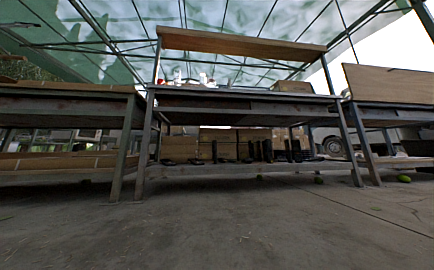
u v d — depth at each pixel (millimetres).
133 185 1158
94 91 920
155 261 363
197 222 557
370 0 2365
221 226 527
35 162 818
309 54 1397
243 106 1156
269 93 1107
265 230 498
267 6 2779
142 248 411
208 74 5612
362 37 2810
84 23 3023
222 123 1637
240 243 430
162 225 537
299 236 462
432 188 997
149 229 511
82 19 2935
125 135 875
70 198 853
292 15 2838
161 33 1130
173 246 419
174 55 4554
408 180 1153
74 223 558
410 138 2821
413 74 1453
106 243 436
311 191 952
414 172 1661
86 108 964
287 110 1211
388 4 2393
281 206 706
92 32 3257
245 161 1031
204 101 1115
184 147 1135
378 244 420
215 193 926
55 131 3540
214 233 483
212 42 1230
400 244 419
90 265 352
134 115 983
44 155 1121
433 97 1399
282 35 3322
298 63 4113
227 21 3253
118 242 440
